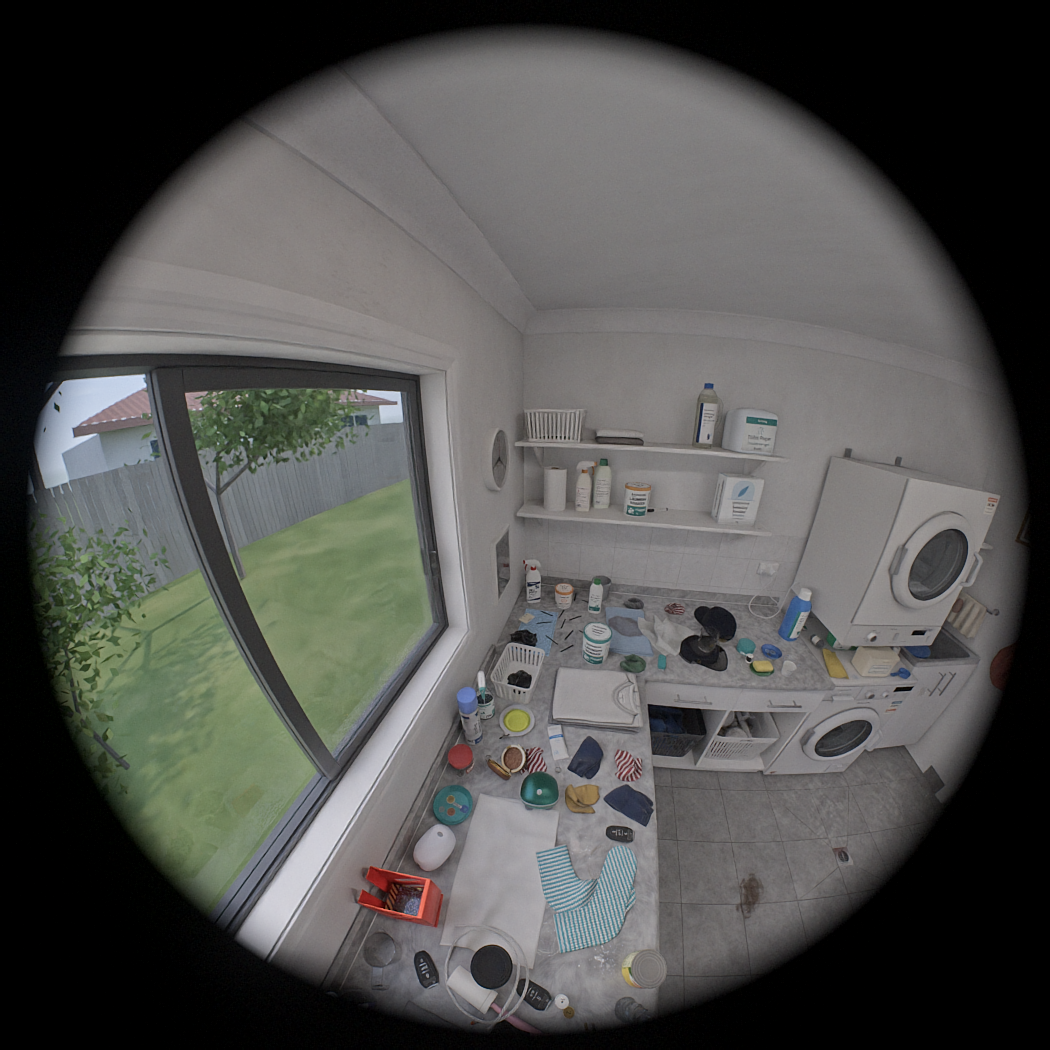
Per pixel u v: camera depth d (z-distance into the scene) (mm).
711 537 1564
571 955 405
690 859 1069
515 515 1582
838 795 1157
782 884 855
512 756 881
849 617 1041
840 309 790
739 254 634
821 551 1286
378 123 270
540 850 632
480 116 291
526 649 1256
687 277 835
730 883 927
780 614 1518
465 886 545
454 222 565
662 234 610
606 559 1759
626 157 370
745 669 1183
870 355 1016
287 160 233
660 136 311
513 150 368
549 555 1837
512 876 570
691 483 1493
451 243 624
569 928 457
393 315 521
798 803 1192
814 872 852
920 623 919
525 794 725
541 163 401
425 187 435
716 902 866
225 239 210
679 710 1650
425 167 386
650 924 449
